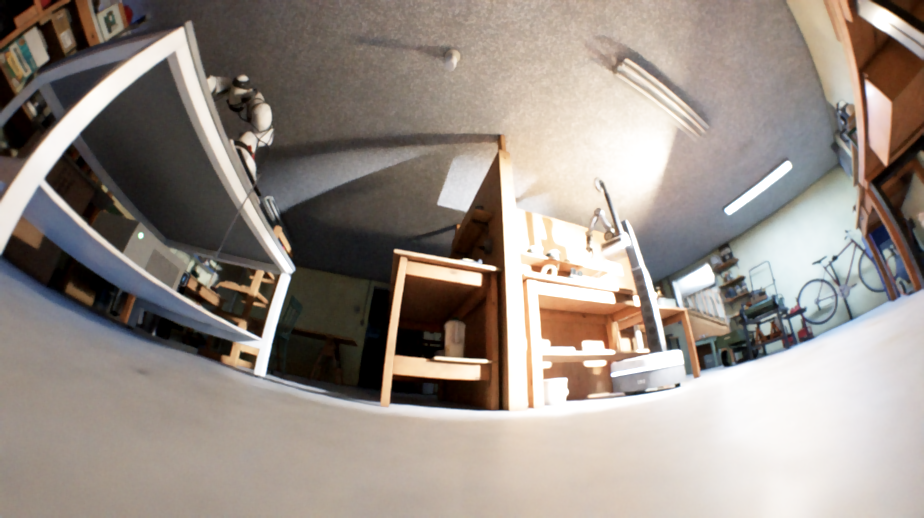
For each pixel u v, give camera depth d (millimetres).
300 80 1605
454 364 1226
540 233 2660
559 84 1731
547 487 184
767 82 1190
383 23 1322
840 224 1509
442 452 328
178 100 430
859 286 1160
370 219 3317
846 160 1114
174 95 410
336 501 127
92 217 683
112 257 302
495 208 1873
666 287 4787
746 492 73
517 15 1296
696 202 2748
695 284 5225
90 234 200
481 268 1499
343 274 4902
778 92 1211
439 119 2061
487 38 1453
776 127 1520
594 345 2212
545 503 150
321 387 1757
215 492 75
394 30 1376
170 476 61
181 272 841
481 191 2351
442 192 2876
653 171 2409
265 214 3155
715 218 2988
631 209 2994
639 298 1626
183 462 84
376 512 125
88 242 231
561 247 2669
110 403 76
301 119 1936
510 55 1558
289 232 3580
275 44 1287
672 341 4343
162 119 459
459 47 1514
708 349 4951
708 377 1457
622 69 1503
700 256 3999
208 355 1414
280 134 2042
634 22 1201
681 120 1733
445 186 2792
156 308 947
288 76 1550
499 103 1919
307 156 2329
